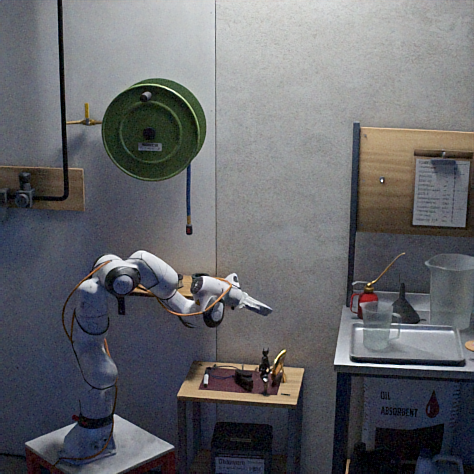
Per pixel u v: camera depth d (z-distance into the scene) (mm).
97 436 3392
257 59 3768
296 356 4116
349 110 3769
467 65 3640
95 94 3916
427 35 3632
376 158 3761
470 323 3784
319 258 3969
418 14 3614
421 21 3620
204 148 3910
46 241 4145
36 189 4068
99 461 3377
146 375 4260
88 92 3918
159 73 3847
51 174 4037
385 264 3931
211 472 4034
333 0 3651
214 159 3917
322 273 3986
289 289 4030
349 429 4180
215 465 4021
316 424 4198
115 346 4242
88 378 3298
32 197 4030
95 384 3286
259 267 4023
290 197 3912
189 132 3694
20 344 4319
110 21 3815
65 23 3847
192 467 4126
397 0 3611
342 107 3770
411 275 3927
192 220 4009
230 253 4025
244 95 3819
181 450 3942
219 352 4168
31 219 4126
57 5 3772
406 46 3658
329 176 3860
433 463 3628
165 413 4302
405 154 3737
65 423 4406
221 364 4140
